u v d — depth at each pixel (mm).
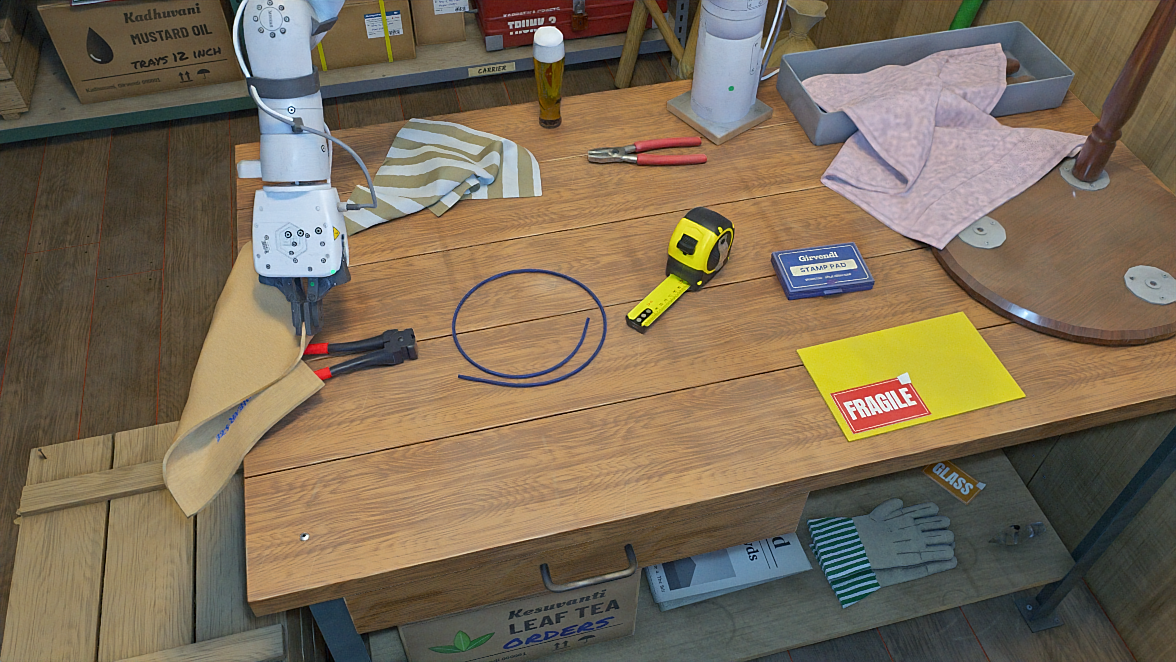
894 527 1682
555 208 1337
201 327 2247
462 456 1063
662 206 1341
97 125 2638
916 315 1208
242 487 1554
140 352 2195
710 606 1609
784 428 1092
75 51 2537
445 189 1331
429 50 2843
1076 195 1329
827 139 1424
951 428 1093
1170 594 1619
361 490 1034
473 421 1095
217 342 1133
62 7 2446
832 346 1169
